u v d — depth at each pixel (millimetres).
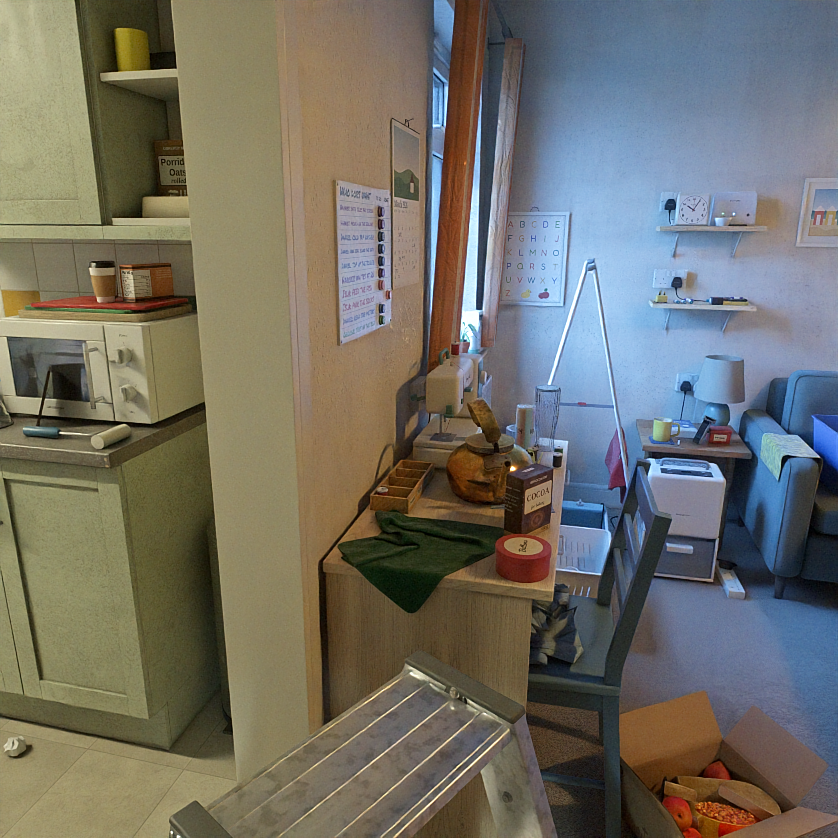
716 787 1666
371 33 1519
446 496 1751
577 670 1516
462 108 2011
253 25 1051
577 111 3098
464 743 885
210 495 1992
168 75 1597
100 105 1648
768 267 3080
